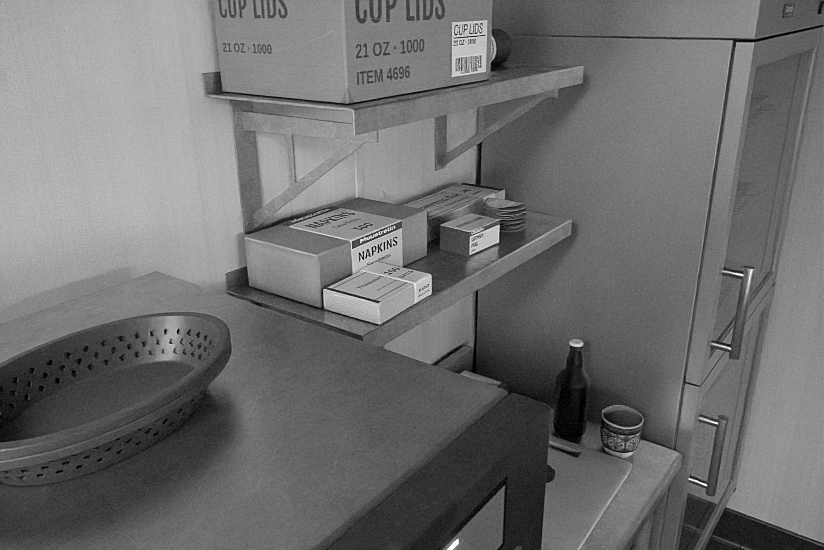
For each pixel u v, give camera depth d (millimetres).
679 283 1516
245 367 725
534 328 1777
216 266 1158
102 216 979
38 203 904
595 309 1657
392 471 562
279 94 1002
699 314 1513
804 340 2206
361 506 524
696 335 1531
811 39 1755
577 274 1657
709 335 1524
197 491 543
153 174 1029
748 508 2488
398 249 1244
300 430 618
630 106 1465
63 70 894
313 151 1281
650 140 1461
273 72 995
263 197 1208
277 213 1242
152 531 502
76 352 678
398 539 491
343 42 902
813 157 2040
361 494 537
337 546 486
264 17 972
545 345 1772
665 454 1574
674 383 1593
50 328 819
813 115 2009
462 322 1856
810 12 1669
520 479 627
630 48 1430
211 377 624
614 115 1491
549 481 1463
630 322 1613
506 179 1695
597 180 1557
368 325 1049
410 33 999
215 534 498
